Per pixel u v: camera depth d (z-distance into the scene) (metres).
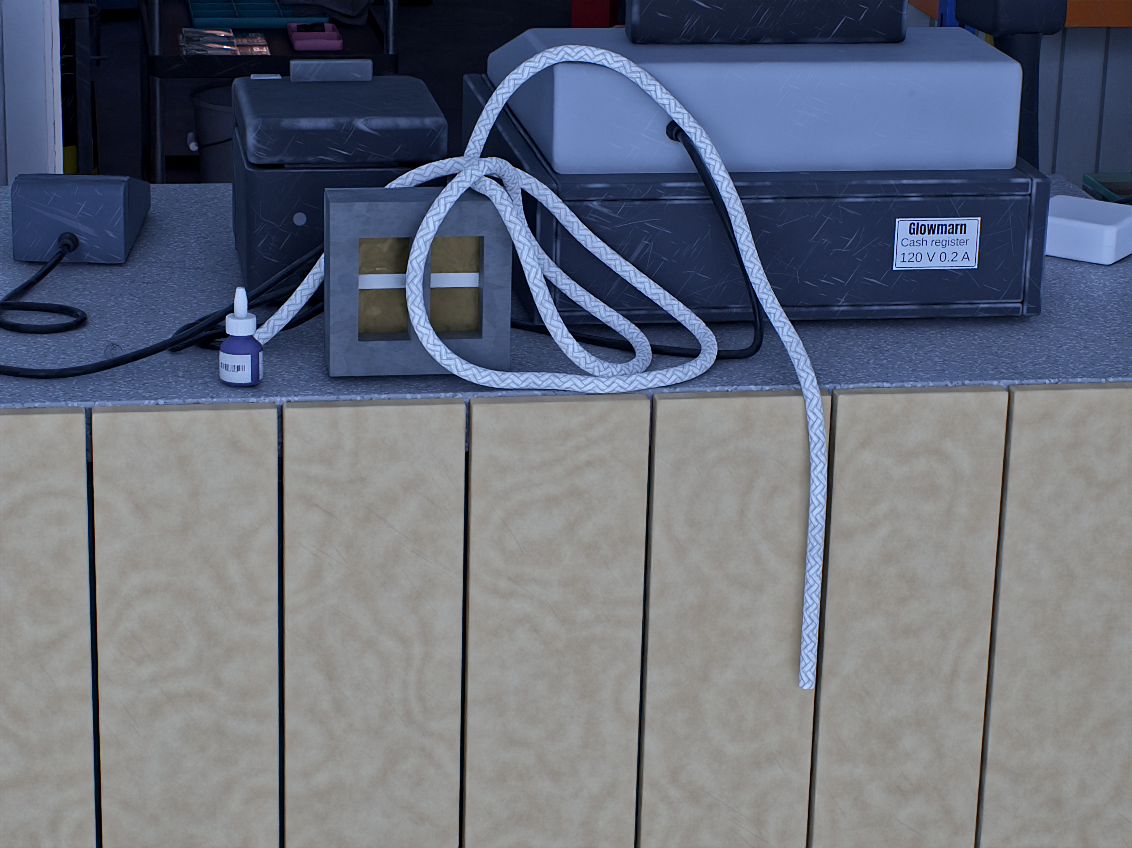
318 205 2.029
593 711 1.935
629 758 1.949
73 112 6.209
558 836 1.959
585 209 1.982
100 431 1.823
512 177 1.909
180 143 6.933
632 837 1.968
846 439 1.905
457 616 1.899
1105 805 2.019
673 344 1.990
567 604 1.909
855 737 1.972
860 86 2.018
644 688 1.943
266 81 2.131
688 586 1.918
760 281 1.932
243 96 2.085
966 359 1.974
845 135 2.027
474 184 1.873
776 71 2.007
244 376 1.867
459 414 1.857
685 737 1.951
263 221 2.026
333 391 1.868
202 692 1.886
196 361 1.924
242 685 1.889
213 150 5.402
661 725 1.946
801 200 2.006
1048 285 2.165
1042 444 1.928
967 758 1.990
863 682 1.960
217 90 5.551
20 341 1.957
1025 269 2.049
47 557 1.842
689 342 1.996
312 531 1.865
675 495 1.897
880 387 1.916
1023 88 2.336
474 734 1.926
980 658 1.969
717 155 1.971
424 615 1.895
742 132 2.015
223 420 1.833
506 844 1.954
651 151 2.009
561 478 1.881
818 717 1.967
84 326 1.996
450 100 7.495
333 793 1.923
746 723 1.955
